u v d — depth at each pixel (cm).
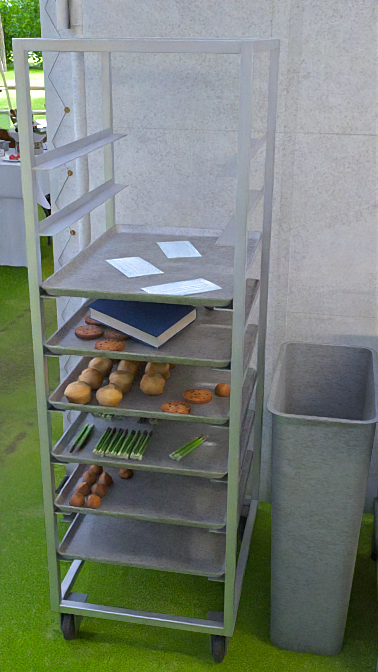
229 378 215.0
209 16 233.5
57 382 391.7
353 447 193.4
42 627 230.9
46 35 244.0
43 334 189.9
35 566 257.1
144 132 249.6
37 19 3400.3
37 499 293.9
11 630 229.6
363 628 231.5
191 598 243.2
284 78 235.3
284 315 261.7
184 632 229.1
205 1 232.3
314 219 249.1
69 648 223.1
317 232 250.4
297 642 220.7
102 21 239.6
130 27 238.9
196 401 199.3
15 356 422.5
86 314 217.6
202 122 244.9
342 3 225.6
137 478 223.0
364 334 259.1
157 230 242.3
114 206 242.0
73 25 226.7
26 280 551.2
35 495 296.4
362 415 239.0
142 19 237.5
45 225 185.5
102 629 230.3
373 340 259.2
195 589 247.0
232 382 183.7
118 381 203.8
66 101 250.3
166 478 223.2
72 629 221.7
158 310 200.7
